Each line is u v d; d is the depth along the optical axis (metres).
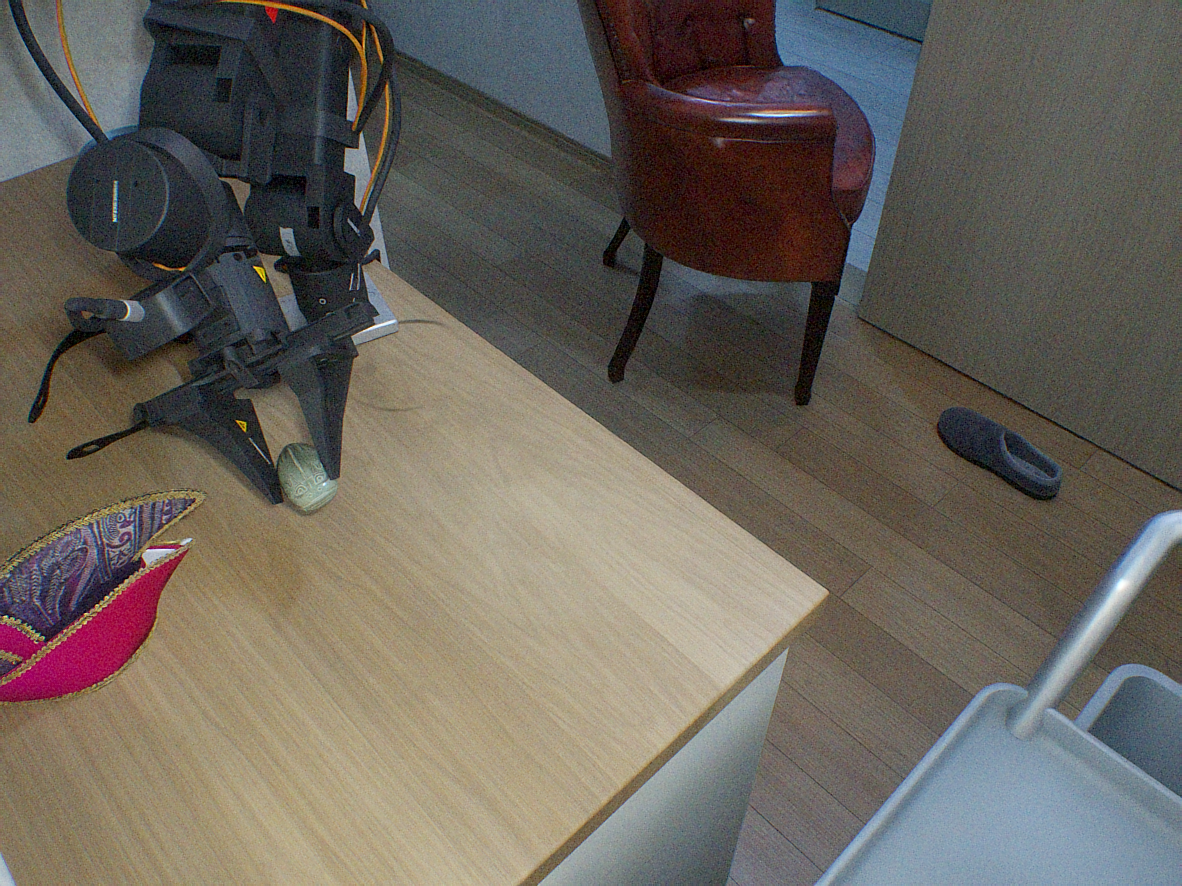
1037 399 1.943
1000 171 1.750
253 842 0.506
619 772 0.532
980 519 1.769
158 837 0.508
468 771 0.534
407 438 0.725
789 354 2.116
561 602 0.615
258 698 0.568
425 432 0.729
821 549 1.723
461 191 2.634
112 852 0.503
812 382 1.945
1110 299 1.715
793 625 0.602
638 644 0.592
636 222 1.820
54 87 0.546
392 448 0.717
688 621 0.604
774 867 1.322
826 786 1.405
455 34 2.903
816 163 1.571
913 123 1.835
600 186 2.644
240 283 0.572
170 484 0.693
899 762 1.430
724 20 1.987
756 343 2.145
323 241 0.707
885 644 1.578
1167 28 1.426
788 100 1.912
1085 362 1.818
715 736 0.624
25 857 0.501
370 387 0.767
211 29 0.563
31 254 0.912
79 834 0.510
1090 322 1.768
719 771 0.683
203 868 0.496
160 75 0.565
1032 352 1.895
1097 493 1.811
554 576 0.630
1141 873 0.546
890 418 1.966
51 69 0.549
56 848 0.504
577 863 0.557
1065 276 1.759
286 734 0.551
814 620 0.628
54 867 0.497
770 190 1.613
